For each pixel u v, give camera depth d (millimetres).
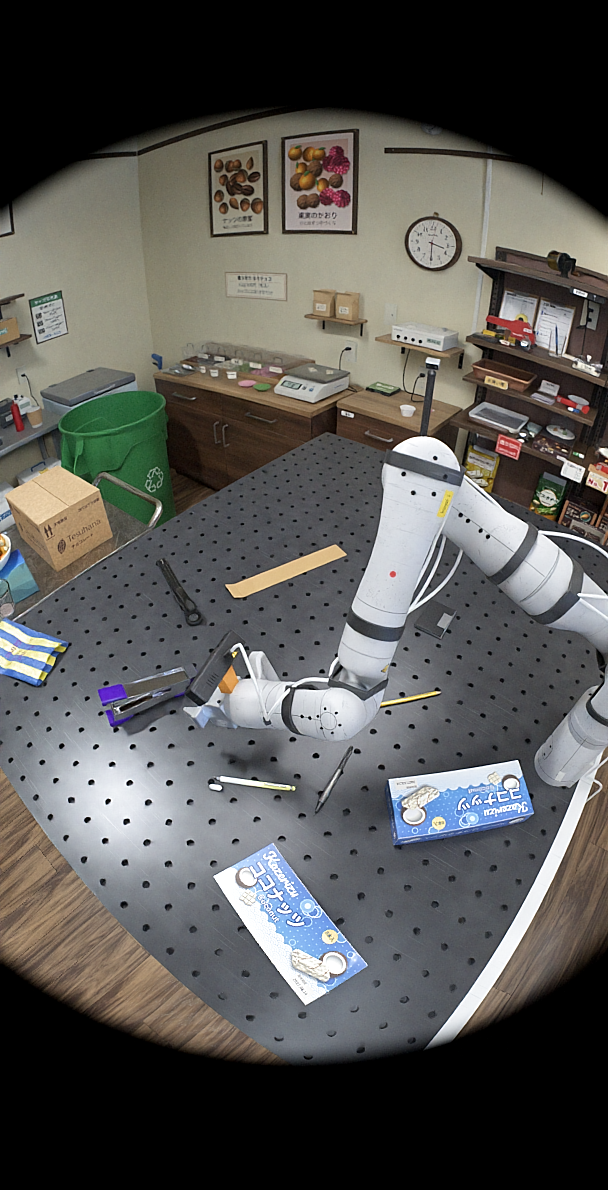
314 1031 425
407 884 596
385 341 1920
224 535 1226
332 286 2146
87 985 1000
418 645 950
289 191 1876
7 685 852
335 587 1079
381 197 1660
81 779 715
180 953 511
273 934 512
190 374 2647
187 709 715
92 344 2890
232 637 683
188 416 2744
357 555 1165
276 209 2007
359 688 596
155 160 2146
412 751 771
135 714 834
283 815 688
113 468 2248
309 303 2296
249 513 1301
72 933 1137
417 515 498
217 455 2780
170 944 521
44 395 2664
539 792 693
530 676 893
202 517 1288
